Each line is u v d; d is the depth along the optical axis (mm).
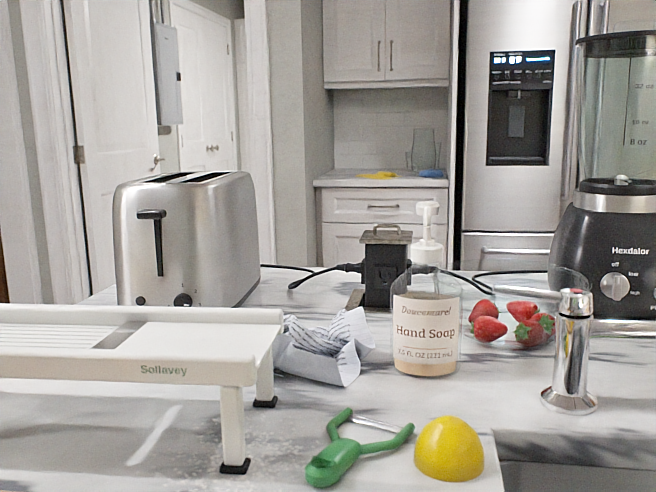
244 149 5985
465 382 632
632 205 804
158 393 619
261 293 970
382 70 2942
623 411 564
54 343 540
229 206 835
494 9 2372
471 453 462
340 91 3309
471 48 2414
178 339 531
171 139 4417
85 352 472
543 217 2503
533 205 2500
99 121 3048
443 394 605
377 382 636
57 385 642
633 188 806
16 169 2789
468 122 2474
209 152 5184
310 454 501
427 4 2855
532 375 646
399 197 2751
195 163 4881
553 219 2498
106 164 3117
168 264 797
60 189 2804
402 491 449
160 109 4021
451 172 2590
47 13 2674
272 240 2668
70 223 2873
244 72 5837
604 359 685
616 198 809
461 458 459
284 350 652
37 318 592
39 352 475
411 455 497
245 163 6012
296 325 673
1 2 2642
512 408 574
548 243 2521
